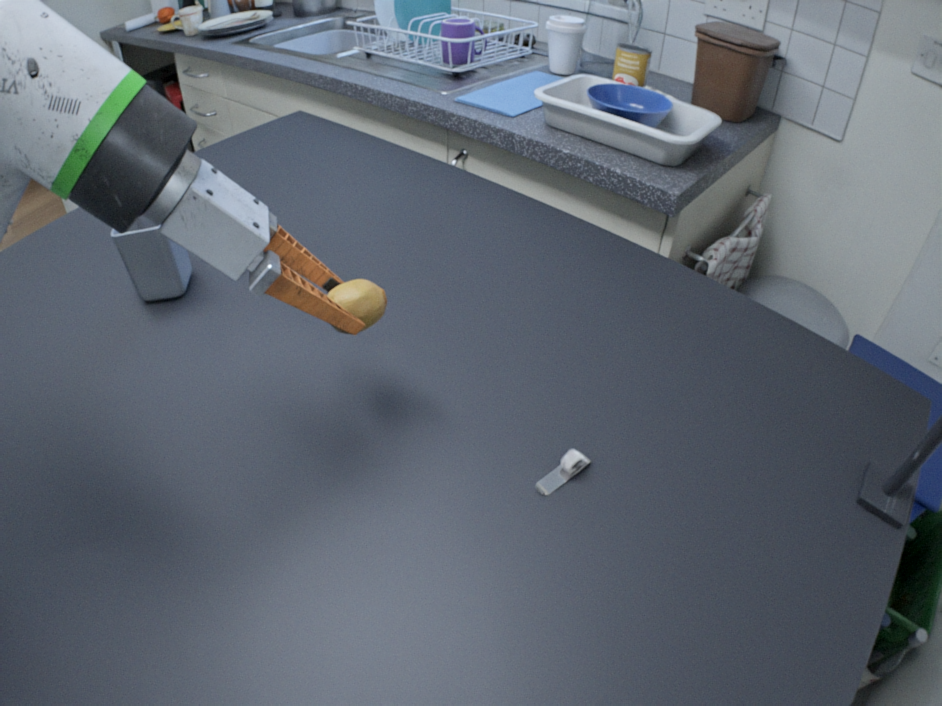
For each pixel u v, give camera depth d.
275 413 0.555
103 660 0.358
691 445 0.531
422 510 0.480
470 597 0.423
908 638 0.850
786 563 0.434
